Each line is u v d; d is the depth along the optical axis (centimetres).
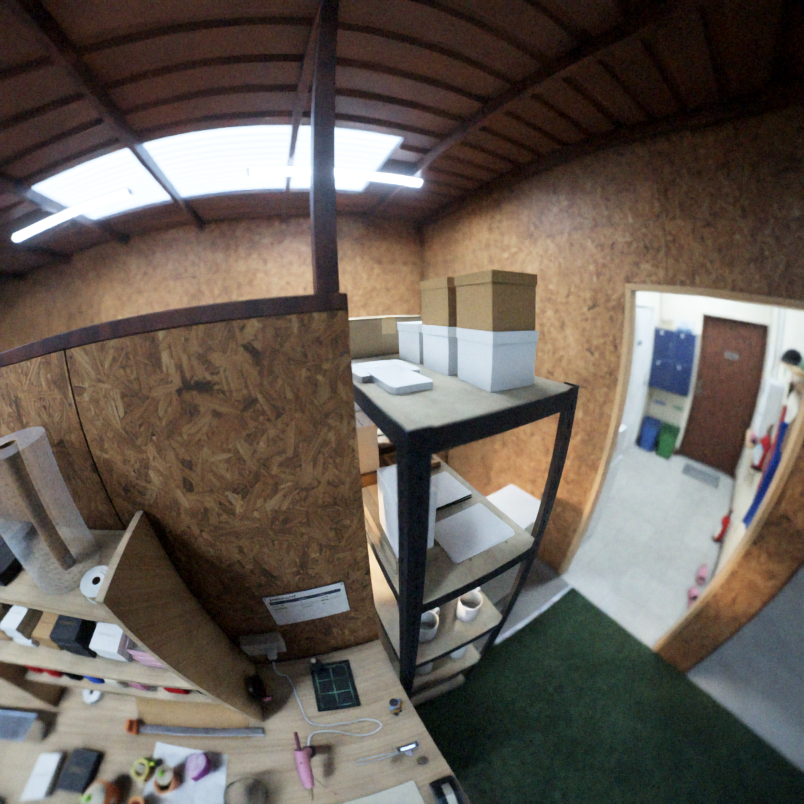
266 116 91.8
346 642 65.1
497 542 60.0
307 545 51.7
